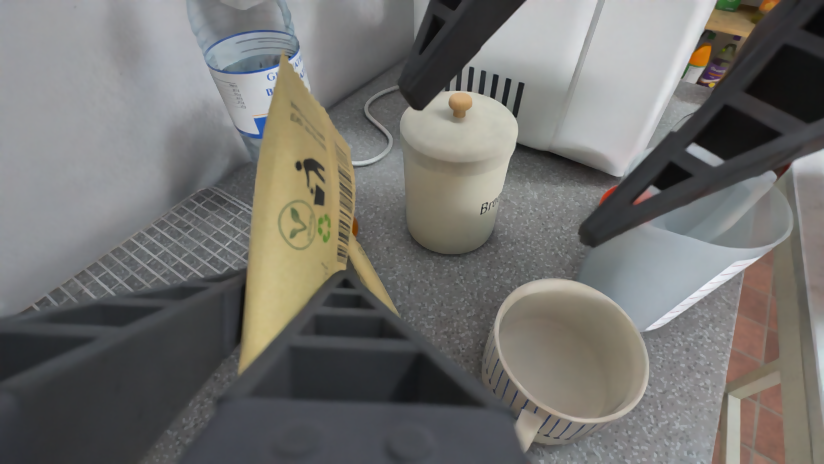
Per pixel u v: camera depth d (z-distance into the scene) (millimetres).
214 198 477
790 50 73
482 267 404
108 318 70
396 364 56
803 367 353
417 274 399
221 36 421
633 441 296
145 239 435
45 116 328
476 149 309
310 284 98
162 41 376
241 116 365
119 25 342
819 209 458
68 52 322
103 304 69
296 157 94
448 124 325
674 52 353
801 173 500
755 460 1051
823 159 518
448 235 387
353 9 562
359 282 96
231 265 388
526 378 321
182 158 447
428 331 357
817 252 416
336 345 56
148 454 294
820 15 82
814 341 351
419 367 56
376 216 454
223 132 476
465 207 354
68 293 369
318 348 56
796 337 377
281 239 90
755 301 1370
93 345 51
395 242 428
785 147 70
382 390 57
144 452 60
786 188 502
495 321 278
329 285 91
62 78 326
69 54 323
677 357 339
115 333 56
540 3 391
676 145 78
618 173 467
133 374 57
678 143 78
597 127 444
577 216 450
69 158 356
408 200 391
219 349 83
